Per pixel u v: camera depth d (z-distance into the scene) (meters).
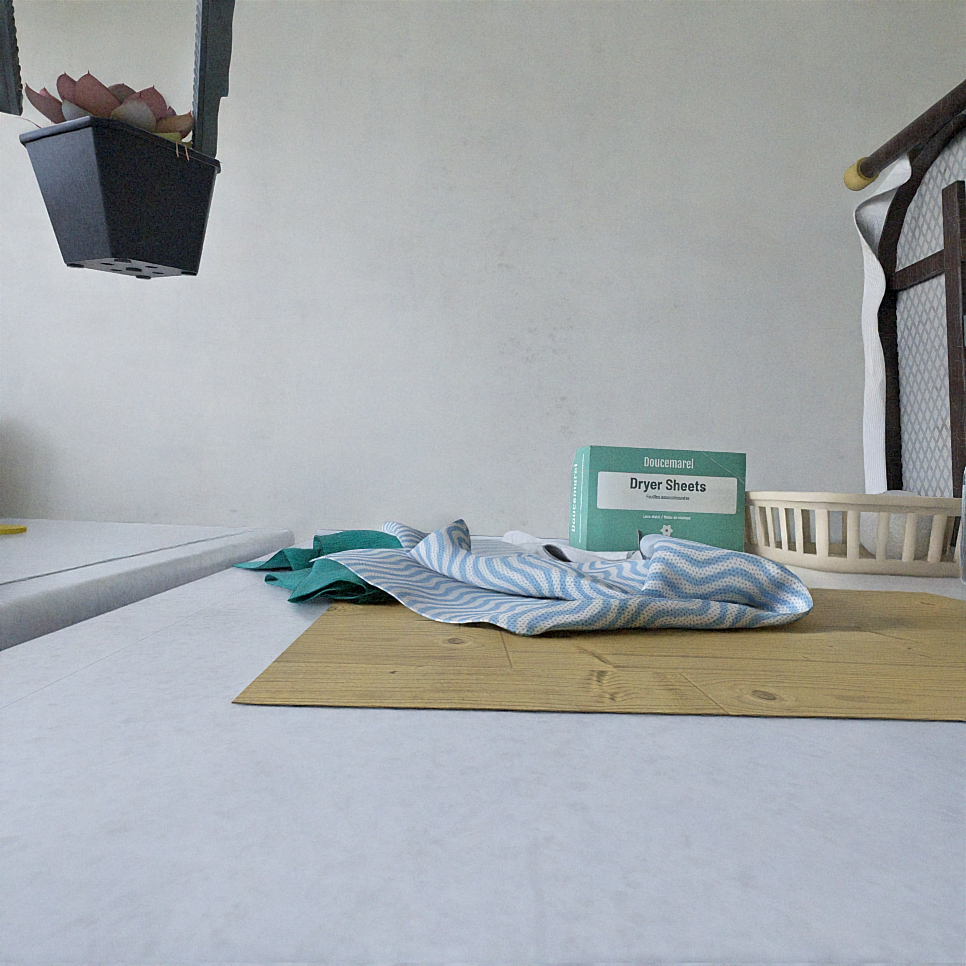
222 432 0.829
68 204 0.313
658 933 0.085
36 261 0.821
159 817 0.108
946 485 0.708
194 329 0.830
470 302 0.853
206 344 0.831
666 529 0.620
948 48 0.904
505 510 0.847
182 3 0.842
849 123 0.892
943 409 0.713
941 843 0.111
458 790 0.122
